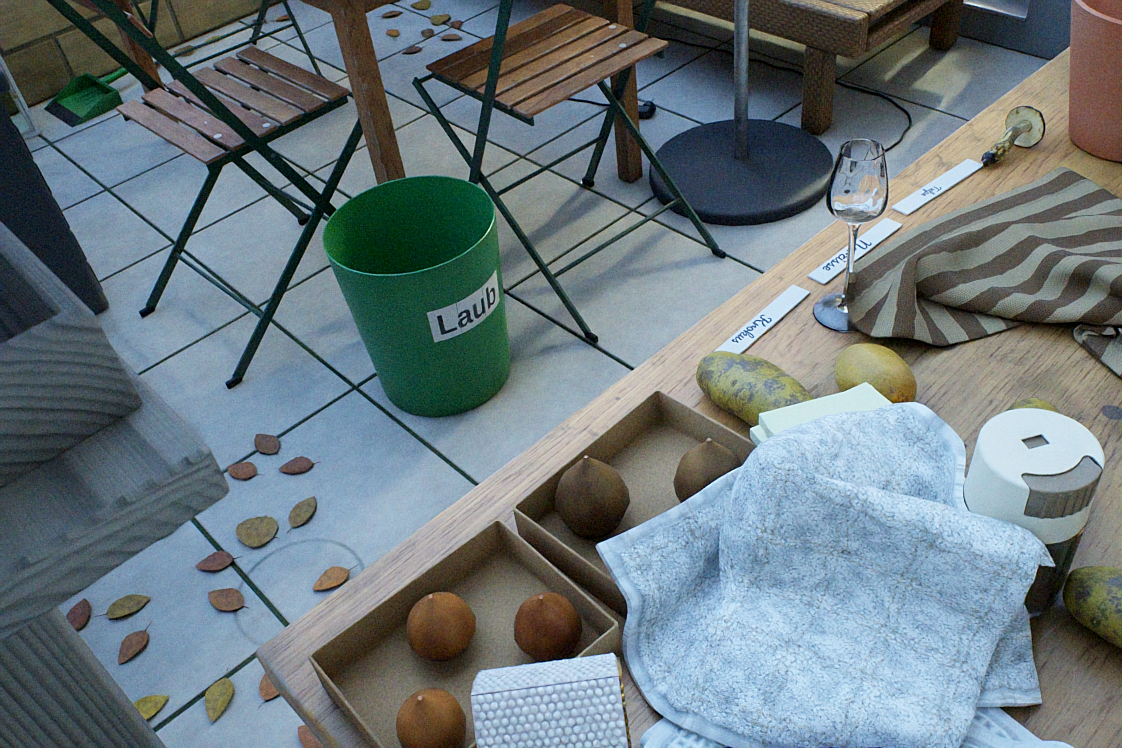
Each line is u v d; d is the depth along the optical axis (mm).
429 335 1784
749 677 493
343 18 1738
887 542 496
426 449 1884
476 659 559
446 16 3318
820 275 773
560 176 2540
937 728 467
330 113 2914
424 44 3188
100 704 451
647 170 2510
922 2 2422
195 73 2106
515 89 1901
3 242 292
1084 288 702
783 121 2612
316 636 585
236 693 1548
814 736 473
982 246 755
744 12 2164
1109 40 772
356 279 1714
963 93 2619
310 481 1857
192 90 1731
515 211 2438
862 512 491
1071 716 502
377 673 559
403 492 1812
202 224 2547
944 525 479
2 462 265
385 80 3032
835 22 2301
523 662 554
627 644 542
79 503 261
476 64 1996
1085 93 823
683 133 2558
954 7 2704
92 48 3209
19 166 2048
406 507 1786
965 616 504
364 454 1892
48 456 273
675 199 2215
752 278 2154
